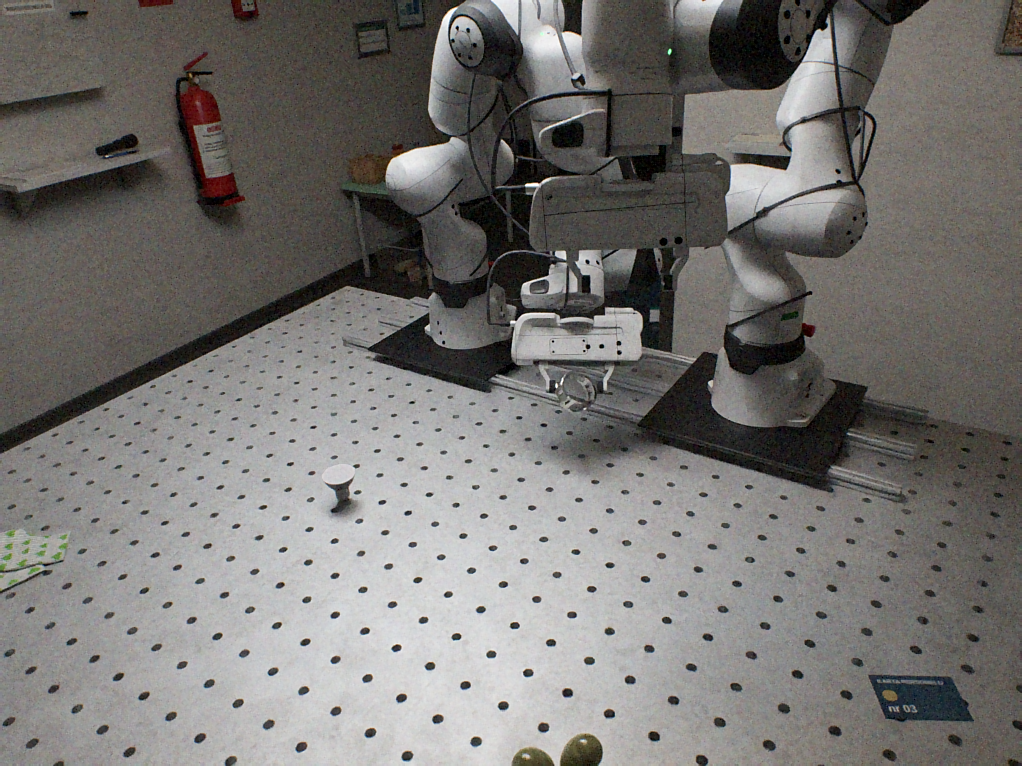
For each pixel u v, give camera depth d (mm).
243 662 888
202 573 1026
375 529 1085
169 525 1121
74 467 1273
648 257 1229
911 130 2021
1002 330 2119
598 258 1187
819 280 2325
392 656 883
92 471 1259
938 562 962
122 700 851
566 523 1071
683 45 732
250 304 3483
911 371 2300
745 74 701
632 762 749
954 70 1914
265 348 1636
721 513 1070
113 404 1457
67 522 1142
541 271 3922
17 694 867
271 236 3504
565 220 770
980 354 2177
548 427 1294
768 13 672
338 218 3847
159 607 975
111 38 2700
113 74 2733
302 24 3401
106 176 2789
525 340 1166
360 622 932
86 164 2537
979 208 2018
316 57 3508
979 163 1974
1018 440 1180
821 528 1031
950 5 1861
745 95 2201
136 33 2773
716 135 2295
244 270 3413
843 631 875
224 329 3384
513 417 1329
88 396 2905
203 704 840
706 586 950
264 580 1007
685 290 2578
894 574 949
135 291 2983
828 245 1017
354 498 1152
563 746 769
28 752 800
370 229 4068
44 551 1077
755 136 2189
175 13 2884
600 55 710
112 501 1182
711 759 747
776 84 720
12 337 2627
